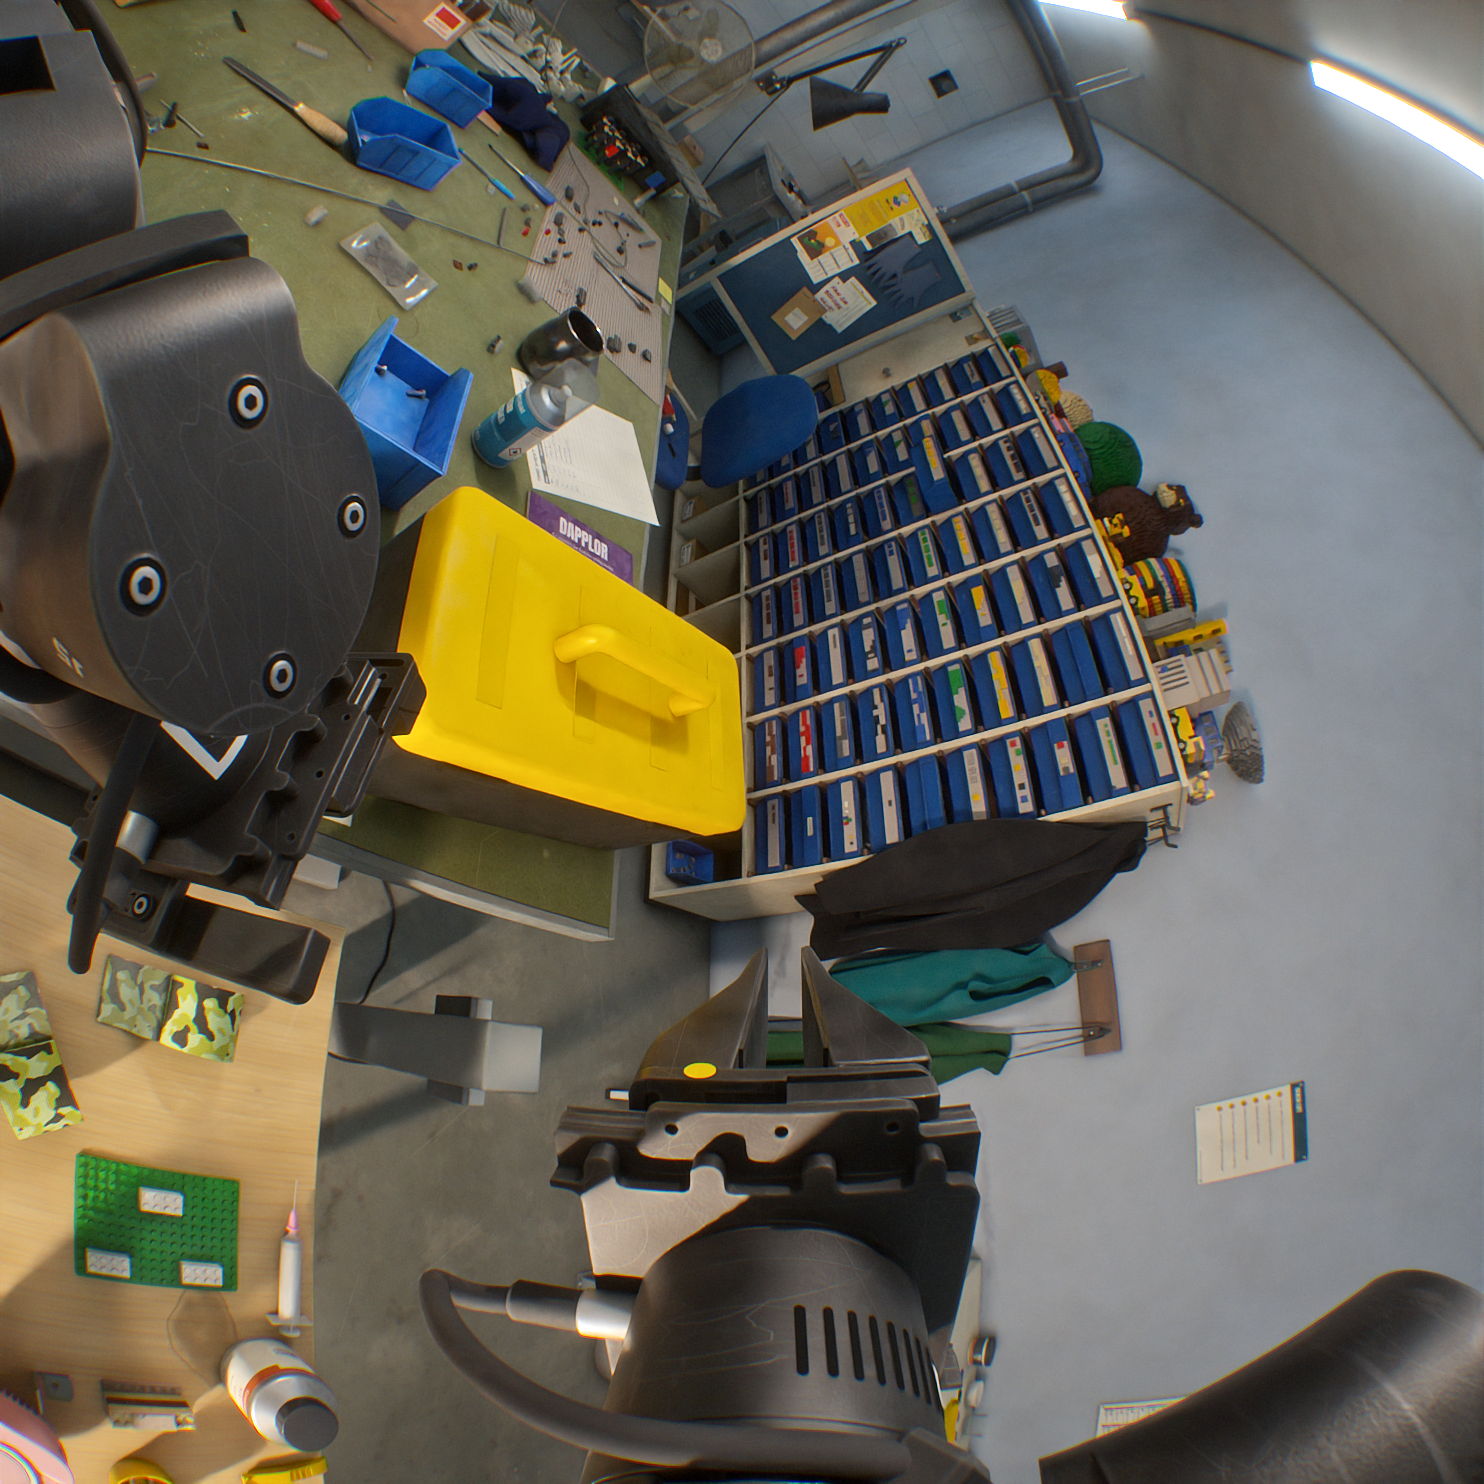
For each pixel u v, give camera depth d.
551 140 1.084
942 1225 0.094
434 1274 0.098
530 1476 0.877
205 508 0.072
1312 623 1.435
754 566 2.369
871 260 2.245
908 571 2.149
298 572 0.092
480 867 0.631
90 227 0.074
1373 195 1.058
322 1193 0.939
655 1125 0.107
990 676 1.626
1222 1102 1.120
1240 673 1.543
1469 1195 0.532
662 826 0.650
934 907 1.550
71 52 0.050
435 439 0.654
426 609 0.440
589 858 0.764
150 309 0.055
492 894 0.633
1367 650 1.294
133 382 0.055
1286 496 1.601
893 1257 0.093
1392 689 1.210
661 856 2.050
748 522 2.529
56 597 0.060
